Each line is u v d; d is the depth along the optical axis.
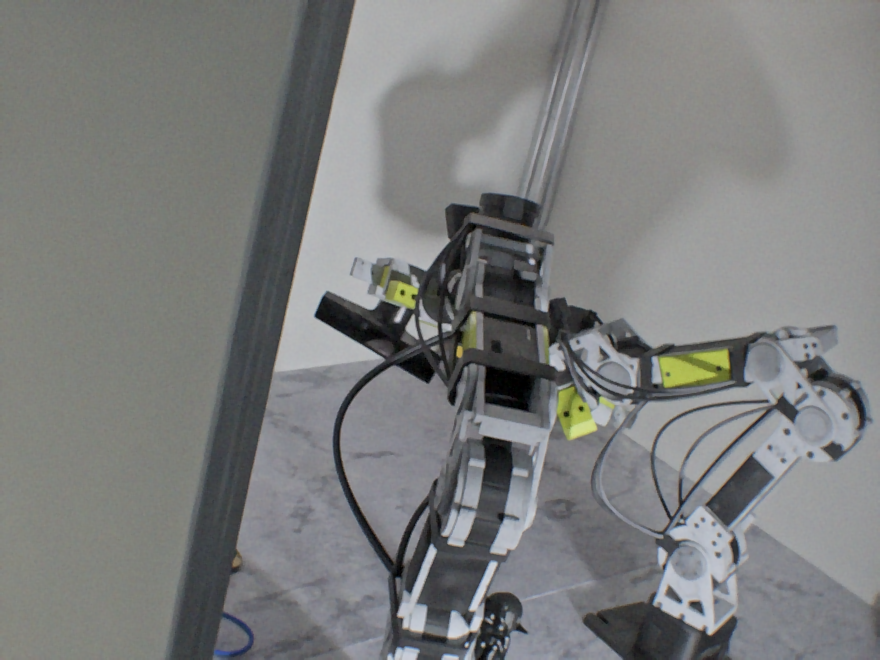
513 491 1.400
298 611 1.846
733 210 2.289
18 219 1.279
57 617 1.291
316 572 1.929
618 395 1.770
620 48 2.418
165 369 1.134
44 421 1.275
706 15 2.291
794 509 2.254
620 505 2.268
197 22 1.069
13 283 1.295
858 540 2.176
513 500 1.399
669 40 2.346
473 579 1.523
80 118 1.193
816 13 2.151
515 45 2.405
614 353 1.847
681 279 2.372
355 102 2.260
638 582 2.086
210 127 1.068
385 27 2.233
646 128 2.395
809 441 1.738
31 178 1.258
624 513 2.248
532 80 2.461
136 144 1.138
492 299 1.552
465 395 1.415
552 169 2.525
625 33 2.408
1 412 1.331
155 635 1.178
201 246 1.087
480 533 1.409
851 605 2.158
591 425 1.886
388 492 2.146
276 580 1.893
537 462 1.418
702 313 2.348
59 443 1.260
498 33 2.372
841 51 2.127
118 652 1.222
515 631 1.916
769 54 2.216
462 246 1.624
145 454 1.164
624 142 2.430
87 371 1.216
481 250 1.666
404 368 1.837
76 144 1.201
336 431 1.610
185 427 1.121
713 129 2.302
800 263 2.211
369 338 1.851
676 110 2.349
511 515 1.400
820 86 2.158
